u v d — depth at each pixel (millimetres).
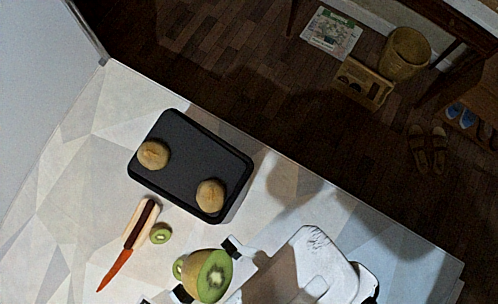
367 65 1788
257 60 1780
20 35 642
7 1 556
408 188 1639
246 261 880
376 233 900
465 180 1653
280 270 272
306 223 904
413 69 1539
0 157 771
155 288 859
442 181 1650
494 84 1239
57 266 863
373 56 1802
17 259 862
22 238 877
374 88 1707
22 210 895
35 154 916
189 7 1854
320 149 1677
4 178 822
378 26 1798
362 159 1669
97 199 909
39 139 903
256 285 271
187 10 1849
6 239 874
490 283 1526
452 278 870
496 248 1569
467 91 1375
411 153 1681
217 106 1719
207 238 891
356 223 905
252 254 293
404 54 1749
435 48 1689
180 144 601
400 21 1678
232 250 302
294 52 1795
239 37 1811
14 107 741
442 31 1550
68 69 873
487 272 1540
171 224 898
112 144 944
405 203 1622
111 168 929
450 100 1536
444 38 1582
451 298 859
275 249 888
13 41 631
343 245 892
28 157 890
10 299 833
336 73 1636
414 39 1619
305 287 262
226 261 314
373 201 1623
